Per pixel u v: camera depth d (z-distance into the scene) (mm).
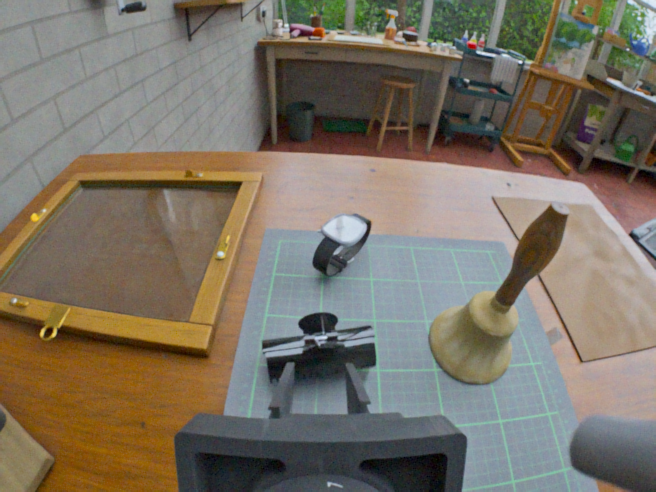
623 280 335
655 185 2612
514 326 222
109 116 642
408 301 304
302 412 220
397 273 330
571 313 296
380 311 294
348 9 2220
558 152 2809
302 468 88
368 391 235
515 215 423
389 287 316
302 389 234
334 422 106
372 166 499
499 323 220
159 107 874
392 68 2538
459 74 2142
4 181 372
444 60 1910
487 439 205
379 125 2791
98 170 465
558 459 187
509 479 180
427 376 246
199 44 1075
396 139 2585
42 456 154
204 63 1156
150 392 220
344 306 296
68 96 494
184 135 1080
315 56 1930
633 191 2400
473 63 2449
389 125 2809
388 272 331
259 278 315
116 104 661
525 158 2578
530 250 176
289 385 159
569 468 180
